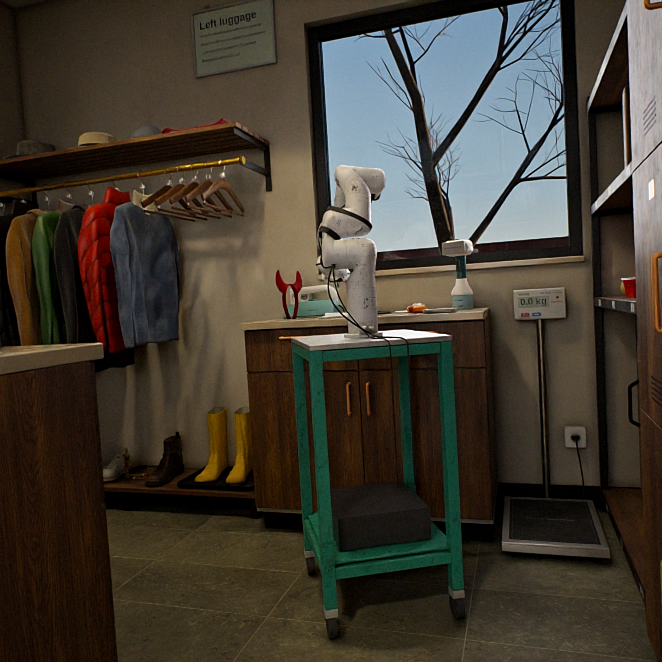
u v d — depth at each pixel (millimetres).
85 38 3198
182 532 2589
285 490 2476
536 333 2611
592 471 2580
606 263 2508
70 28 3222
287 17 2853
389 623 1770
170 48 3050
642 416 1448
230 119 2977
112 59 3157
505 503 2533
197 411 3147
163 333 2904
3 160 2956
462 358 2222
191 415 3160
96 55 3185
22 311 2771
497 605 1835
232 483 2755
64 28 3234
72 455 996
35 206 3064
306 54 2855
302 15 2830
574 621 1723
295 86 2864
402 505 1852
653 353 1296
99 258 2653
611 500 2395
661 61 1121
